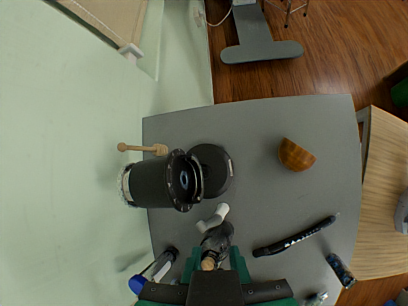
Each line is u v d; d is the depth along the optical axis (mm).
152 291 82
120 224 214
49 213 110
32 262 69
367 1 682
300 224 208
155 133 288
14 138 81
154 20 390
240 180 241
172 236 266
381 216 271
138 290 152
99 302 124
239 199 239
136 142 281
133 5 337
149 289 84
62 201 130
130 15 333
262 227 225
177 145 274
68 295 89
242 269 122
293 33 958
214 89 1030
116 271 177
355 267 275
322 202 201
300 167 176
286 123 227
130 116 268
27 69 86
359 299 569
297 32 949
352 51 807
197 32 787
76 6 167
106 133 212
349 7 779
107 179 206
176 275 258
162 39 391
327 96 209
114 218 205
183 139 271
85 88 172
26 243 71
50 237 102
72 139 154
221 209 217
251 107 244
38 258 78
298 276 196
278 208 221
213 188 238
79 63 157
